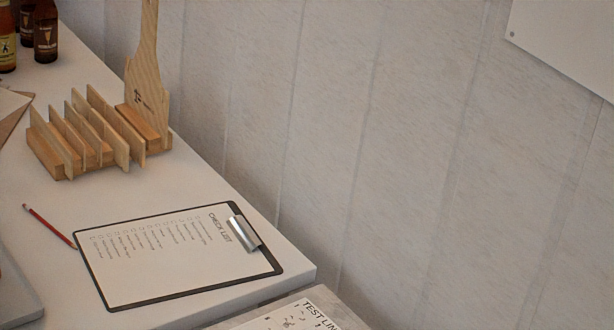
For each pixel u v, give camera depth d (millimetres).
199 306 1508
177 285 1533
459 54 1325
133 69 1859
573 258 1266
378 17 1437
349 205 1640
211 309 1517
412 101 1433
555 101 1212
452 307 1497
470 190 1389
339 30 1522
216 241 1646
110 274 1526
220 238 1654
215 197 1760
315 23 1566
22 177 1712
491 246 1387
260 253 1639
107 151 1765
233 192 1783
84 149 1709
